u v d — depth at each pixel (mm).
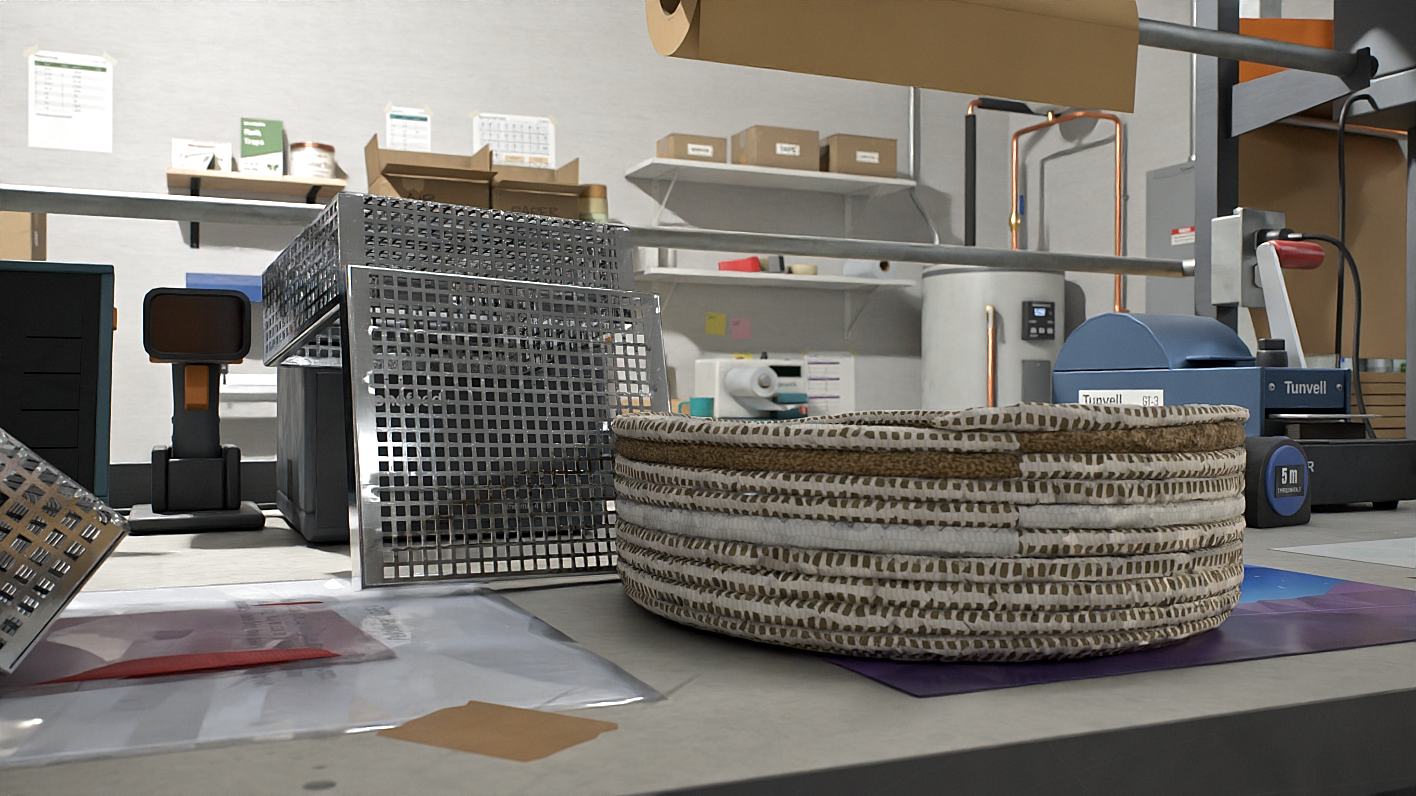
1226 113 1460
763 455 441
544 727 351
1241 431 486
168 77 3631
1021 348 4217
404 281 613
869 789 318
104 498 746
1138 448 431
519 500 604
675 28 992
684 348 4309
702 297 4336
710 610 457
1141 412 432
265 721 356
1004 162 4867
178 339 848
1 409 751
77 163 3534
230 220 1072
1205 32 1216
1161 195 3991
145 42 3605
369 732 346
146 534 836
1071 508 421
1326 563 709
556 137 4116
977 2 1046
